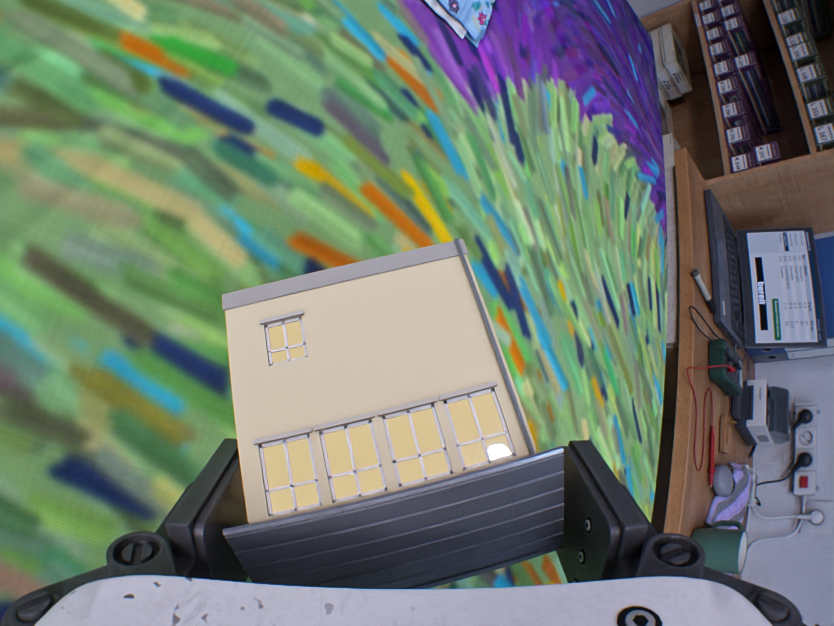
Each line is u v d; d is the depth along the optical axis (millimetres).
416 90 266
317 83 220
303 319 128
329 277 133
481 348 122
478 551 112
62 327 140
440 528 106
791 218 1237
